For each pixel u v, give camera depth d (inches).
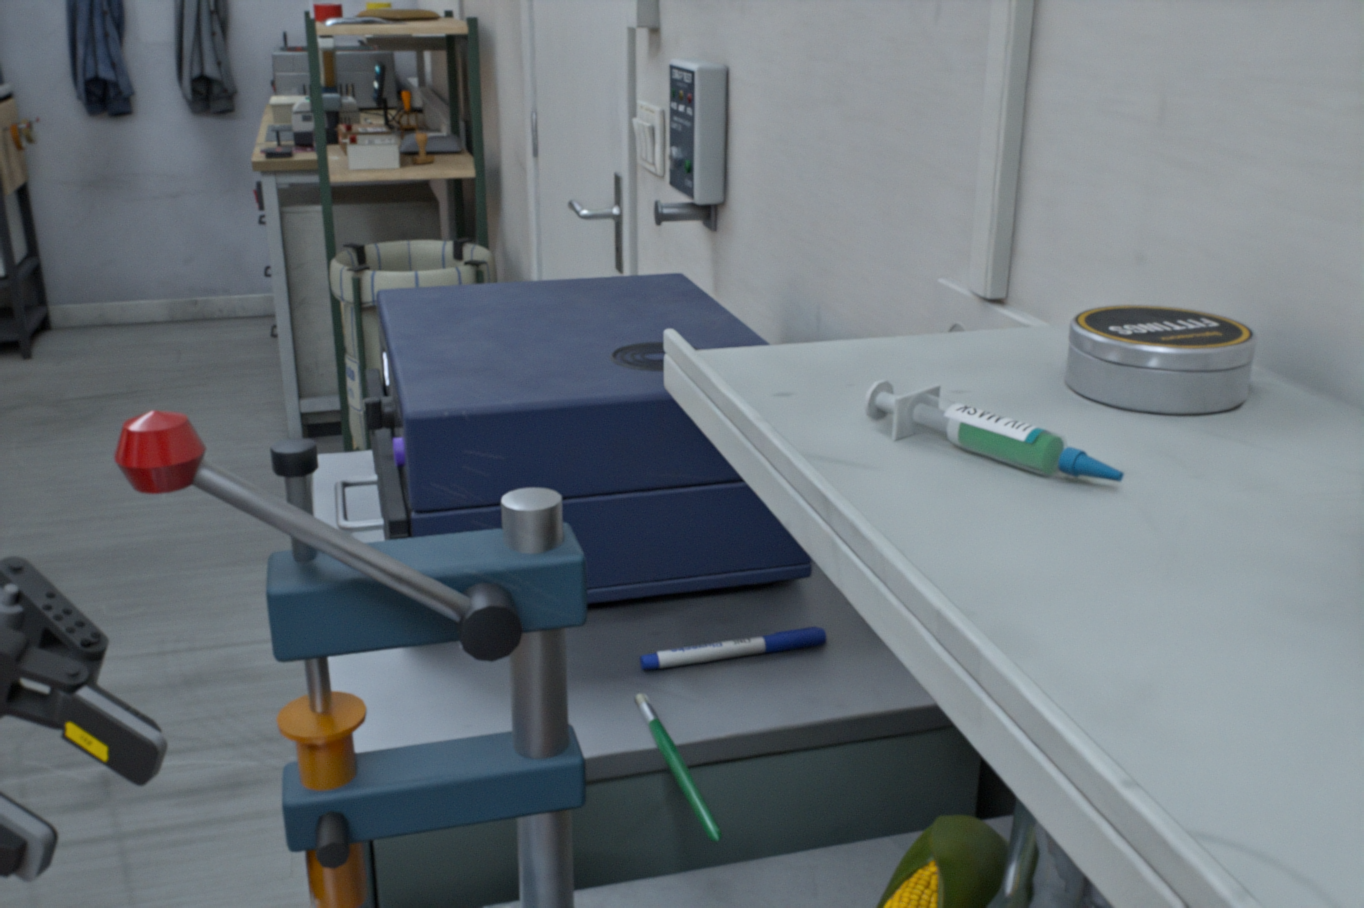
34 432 161.25
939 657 14.81
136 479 18.31
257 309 214.71
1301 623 15.34
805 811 34.04
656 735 31.84
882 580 16.24
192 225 208.19
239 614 116.18
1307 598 15.96
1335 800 12.08
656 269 70.84
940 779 34.87
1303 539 17.61
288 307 151.64
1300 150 23.59
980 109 34.80
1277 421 22.20
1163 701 13.70
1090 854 12.03
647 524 37.72
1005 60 32.17
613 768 31.84
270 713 100.81
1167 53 27.00
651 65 68.00
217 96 198.91
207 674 106.33
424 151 130.79
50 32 193.86
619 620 38.05
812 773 33.68
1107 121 29.26
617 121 77.18
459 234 150.99
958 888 27.26
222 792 91.16
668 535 38.02
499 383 37.25
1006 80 32.25
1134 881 11.36
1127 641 14.92
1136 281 28.74
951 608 14.64
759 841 33.98
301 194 157.89
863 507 18.60
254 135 206.07
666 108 65.86
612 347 40.82
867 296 43.25
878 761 34.11
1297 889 10.91
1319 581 16.40
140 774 18.67
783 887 30.61
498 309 45.30
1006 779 13.50
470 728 32.63
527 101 105.51
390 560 20.10
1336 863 11.23
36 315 199.44
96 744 18.71
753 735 32.59
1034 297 32.97
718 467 37.69
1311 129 23.28
